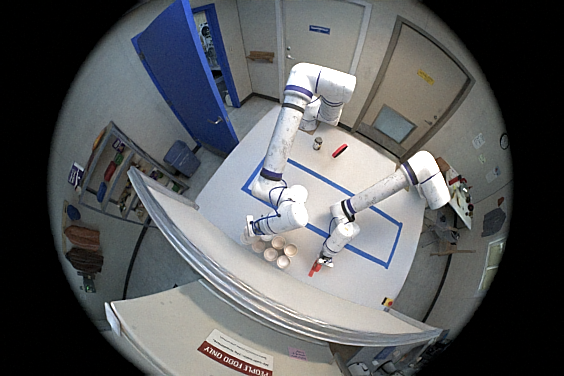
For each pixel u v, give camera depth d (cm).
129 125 90.4
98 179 69.2
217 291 49.2
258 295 28.7
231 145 148.0
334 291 77.4
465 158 83.1
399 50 68.6
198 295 38.1
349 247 88.5
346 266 83.6
